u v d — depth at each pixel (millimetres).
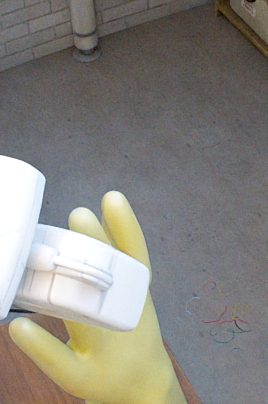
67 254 330
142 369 589
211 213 2489
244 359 2133
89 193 2571
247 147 2678
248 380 2088
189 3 3224
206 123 2766
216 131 2737
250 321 2215
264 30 2915
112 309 351
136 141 2722
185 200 2531
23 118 2832
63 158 2684
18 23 2897
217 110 2809
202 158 2652
